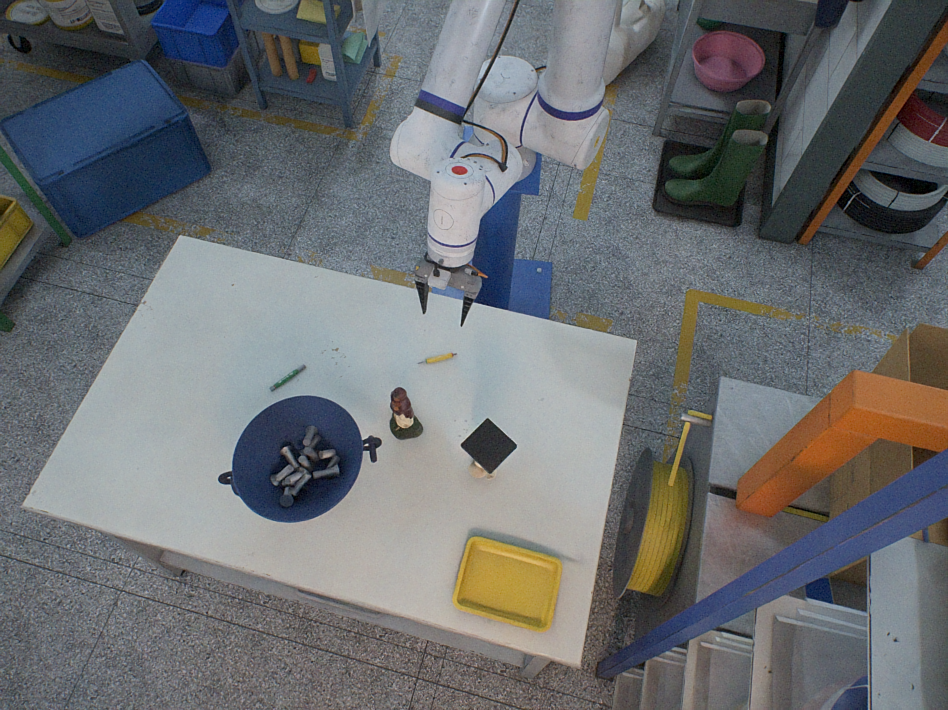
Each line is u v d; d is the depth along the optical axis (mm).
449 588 1438
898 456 1289
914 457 1614
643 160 3059
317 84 3053
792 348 2620
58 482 1535
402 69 3316
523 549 1458
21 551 2233
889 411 1088
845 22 2398
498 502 1525
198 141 2886
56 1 3015
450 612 1416
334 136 3105
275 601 2170
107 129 2672
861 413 1101
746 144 2701
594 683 2071
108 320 2642
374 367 1679
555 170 3026
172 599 2169
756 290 2742
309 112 3174
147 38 3120
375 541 1482
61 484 1533
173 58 3078
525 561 1463
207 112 3166
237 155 3045
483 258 2329
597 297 2717
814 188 2581
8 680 2057
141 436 1588
